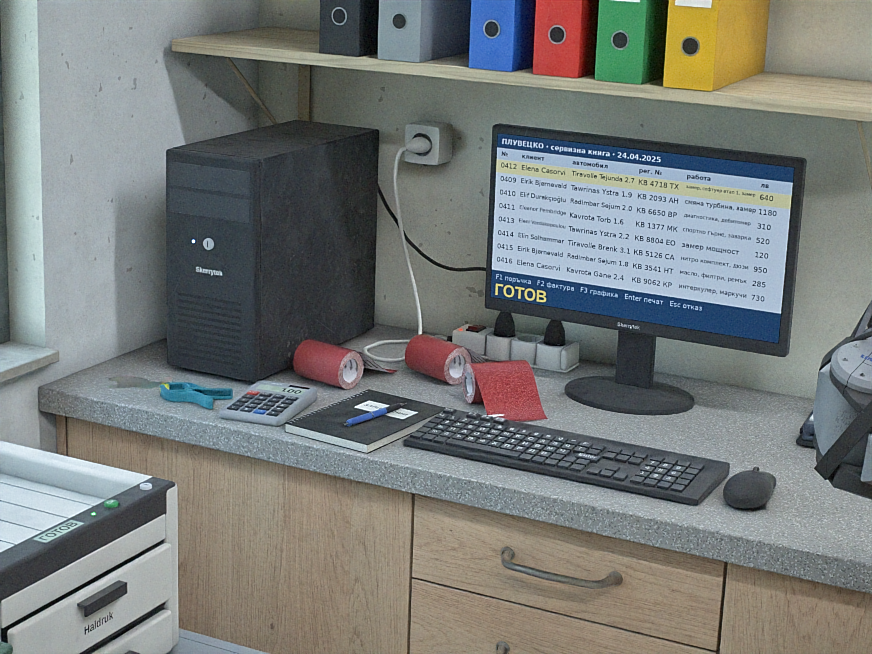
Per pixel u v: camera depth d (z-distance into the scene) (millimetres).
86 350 2751
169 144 2867
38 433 2674
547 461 2356
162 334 2933
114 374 2725
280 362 2741
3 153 2606
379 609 2495
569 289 2684
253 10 3030
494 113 2879
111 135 2724
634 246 2617
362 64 2639
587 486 2315
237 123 3040
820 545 2141
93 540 2040
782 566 2145
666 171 2567
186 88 2886
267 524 2555
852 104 2315
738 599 2227
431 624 2459
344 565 2507
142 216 2831
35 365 2595
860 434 1599
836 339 2692
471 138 2909
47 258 2629
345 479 2472
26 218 2618
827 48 2597
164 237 2895
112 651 2087
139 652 2140
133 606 2113
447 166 2942
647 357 2682
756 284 2541
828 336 2697
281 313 2721
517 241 2707
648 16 2421
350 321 2928
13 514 2145
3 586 1902
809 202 2664
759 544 2152
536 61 2502
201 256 2673
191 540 2630
